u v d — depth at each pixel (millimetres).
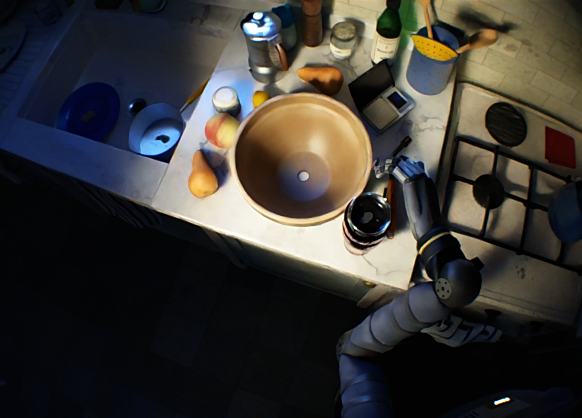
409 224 946
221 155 1027
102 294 1830
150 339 1757
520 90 1061
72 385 1699
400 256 925
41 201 1997
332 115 939
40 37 1213
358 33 1104
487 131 1053
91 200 1757
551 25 780
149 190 1012
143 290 1826
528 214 976
